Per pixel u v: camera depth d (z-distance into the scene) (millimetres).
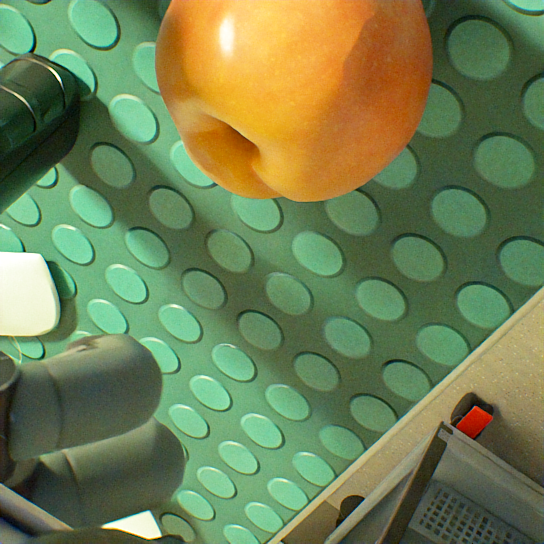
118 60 422
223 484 559
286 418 505
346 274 435
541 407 1578
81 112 448
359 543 1817
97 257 498
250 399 509
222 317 483
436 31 354
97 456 167
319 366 474
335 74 296
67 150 449
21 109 411
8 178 408
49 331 549
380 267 425
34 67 430
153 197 458
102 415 154
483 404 1626
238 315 478
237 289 468
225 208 443
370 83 301
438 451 1536
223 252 459
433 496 1609
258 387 501
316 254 436
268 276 455
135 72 422
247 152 328
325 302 449
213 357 503
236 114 303
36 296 524
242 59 297
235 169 330
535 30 339
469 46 352
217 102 304
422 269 416
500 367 1568
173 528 606
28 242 514
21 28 436
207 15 305
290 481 532
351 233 421
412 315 432
